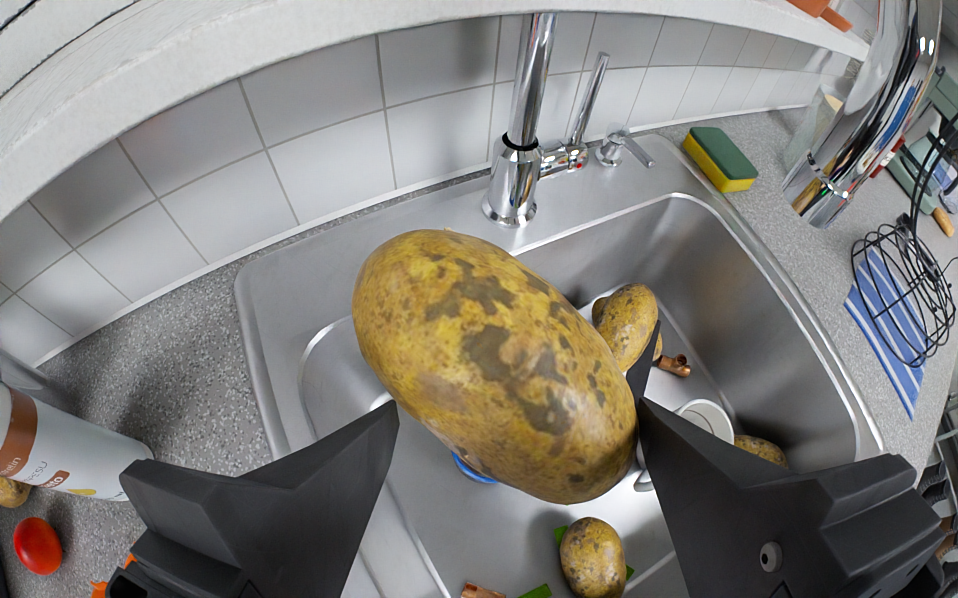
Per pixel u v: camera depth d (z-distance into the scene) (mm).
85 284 233
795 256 373
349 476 90
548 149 315
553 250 369
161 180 220
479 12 143
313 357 295
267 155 261
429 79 277
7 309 178
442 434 101
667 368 465
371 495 101
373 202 360
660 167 419
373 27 129
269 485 69
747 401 418
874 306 346
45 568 126
